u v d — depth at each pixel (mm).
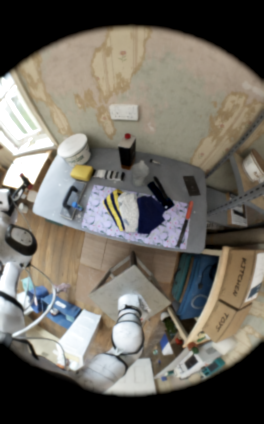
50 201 599
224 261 525
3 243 121
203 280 697
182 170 650
